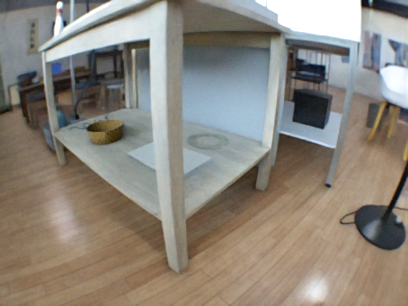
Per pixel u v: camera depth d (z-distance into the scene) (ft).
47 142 4.836
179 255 2.067
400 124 8.679
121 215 2.994
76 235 2.514
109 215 2.967
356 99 13.983
